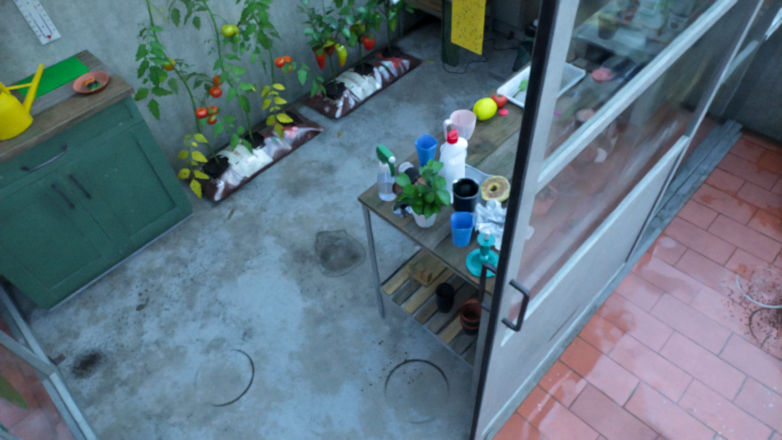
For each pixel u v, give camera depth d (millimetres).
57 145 2047
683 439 1922
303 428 2046
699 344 2144
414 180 1657
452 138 1475
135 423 2109
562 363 2134
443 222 1624
